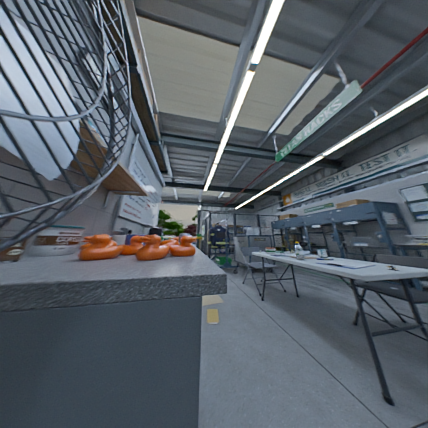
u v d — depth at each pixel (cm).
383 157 255.4
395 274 72.4
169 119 239.9
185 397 15.8
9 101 8.8
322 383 67.3
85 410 14.0
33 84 6.3
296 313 130.8
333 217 285.6
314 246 348.6
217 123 249.6
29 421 13.1
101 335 16.0
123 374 15.4
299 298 164.0
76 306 16.5
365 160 282.0
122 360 15.7
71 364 14.8
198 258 37.2
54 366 14.5
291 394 62.4
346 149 313.5
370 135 272.6
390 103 211.3
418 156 216.4
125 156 107.3
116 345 16.0
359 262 105.8
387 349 88.4
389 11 125.8
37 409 13.4
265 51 152.7
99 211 81.0
